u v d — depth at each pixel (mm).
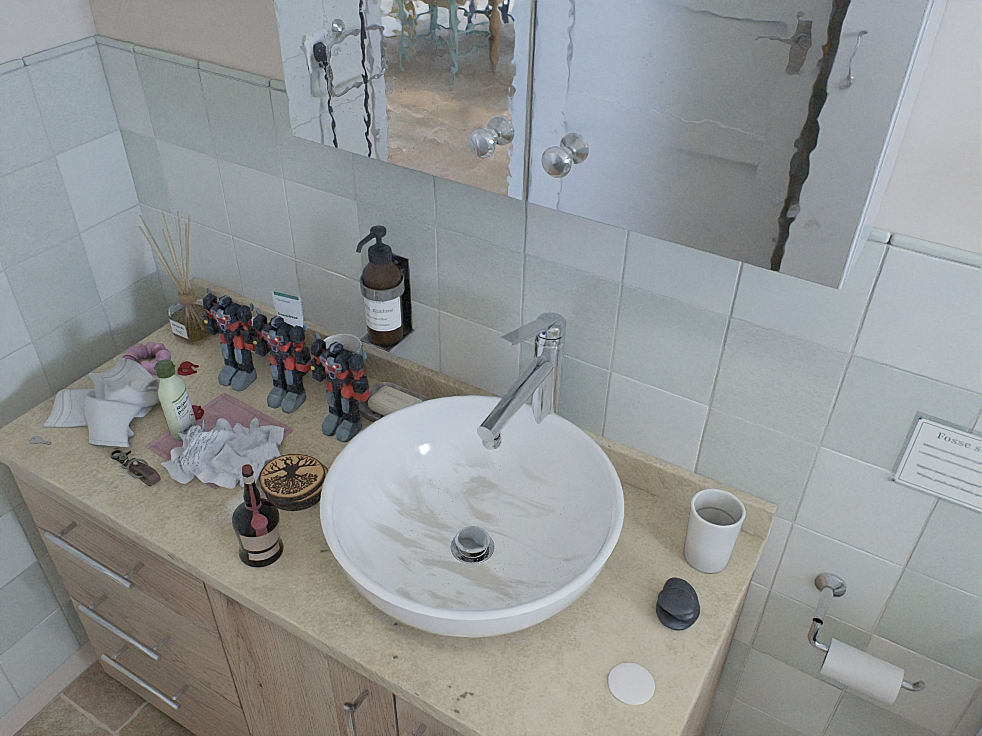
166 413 1339
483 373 1378
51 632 1796
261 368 1530
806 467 1142
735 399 1144
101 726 1834
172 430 1361
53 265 1513
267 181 1407
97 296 1617
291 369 1401
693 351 1139
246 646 1292
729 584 1163
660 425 1238
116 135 1537
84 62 1438
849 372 1035
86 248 1561
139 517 1247
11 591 1670
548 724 1000
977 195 867
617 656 1073
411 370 1439
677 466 1258
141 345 1540
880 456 1074
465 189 1196
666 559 1196
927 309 943
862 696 1315
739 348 1098
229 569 1174
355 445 1181
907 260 926
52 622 1789
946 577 1118
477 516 1224
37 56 1363
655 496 1292
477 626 970
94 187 1533
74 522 1400
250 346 1430
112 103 1511
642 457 1272
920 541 1109
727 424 1173
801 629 1307
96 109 1486
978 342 933
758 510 1201
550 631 1101
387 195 1281
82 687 1904
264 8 1229
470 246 1249
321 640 1089
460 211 1223
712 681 1290
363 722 1210
